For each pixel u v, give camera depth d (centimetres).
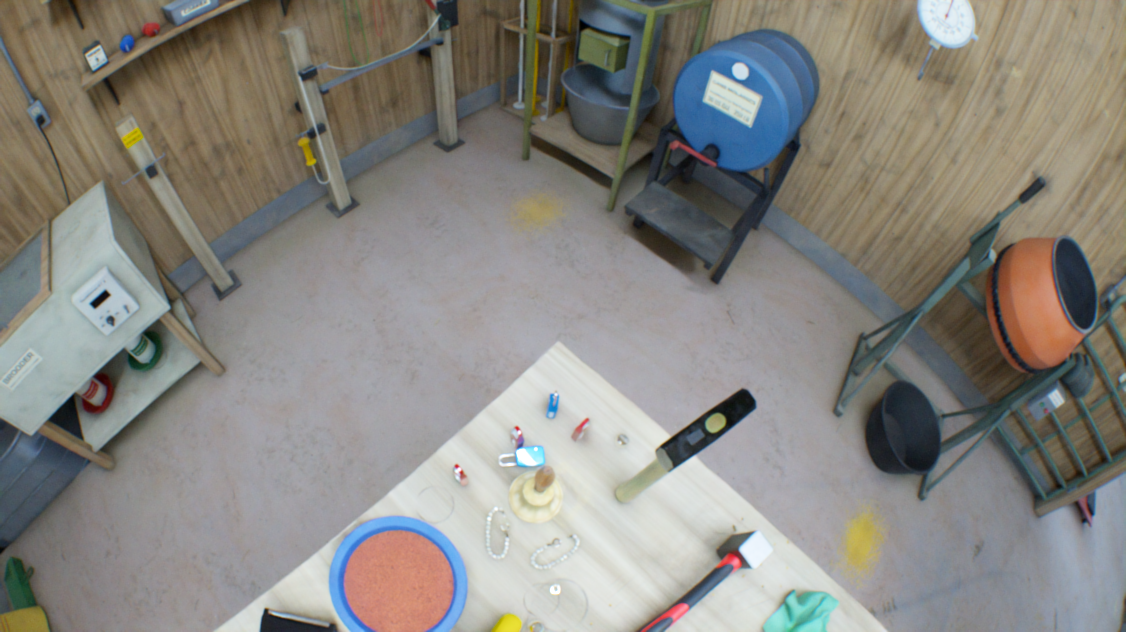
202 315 187.7
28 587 104.8
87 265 96.8
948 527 108.0
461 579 50.1
